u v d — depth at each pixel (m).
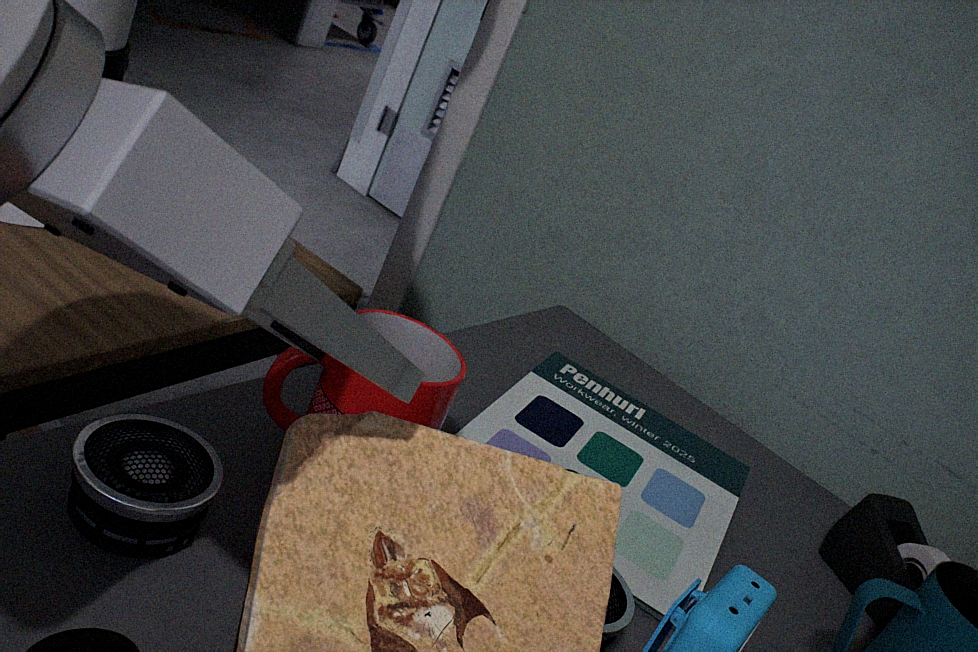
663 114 0.972
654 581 0.645
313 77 4.269
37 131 0.250
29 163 0.253
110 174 0.239
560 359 0.887
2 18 0.227
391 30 3.120
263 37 4.511
